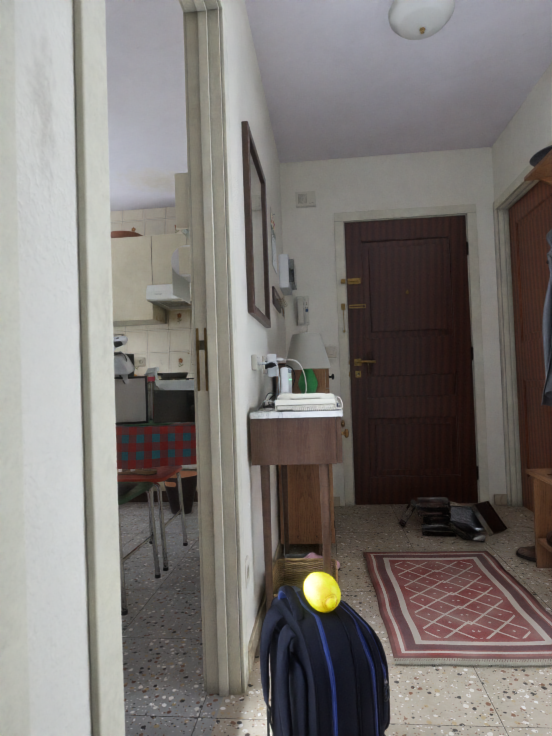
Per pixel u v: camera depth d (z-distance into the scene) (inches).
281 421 65.29
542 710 50.78
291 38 88.83
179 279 66.51
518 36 90.21
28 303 18.23
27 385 17.98
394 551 98.06
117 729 23.10
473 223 133.76
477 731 48.16
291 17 83.64
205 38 56.81
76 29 22.33
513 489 129.09
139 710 53.14
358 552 99.38
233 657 55.40
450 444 133.78
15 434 16.44
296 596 41.03
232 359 56.45
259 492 75.70
